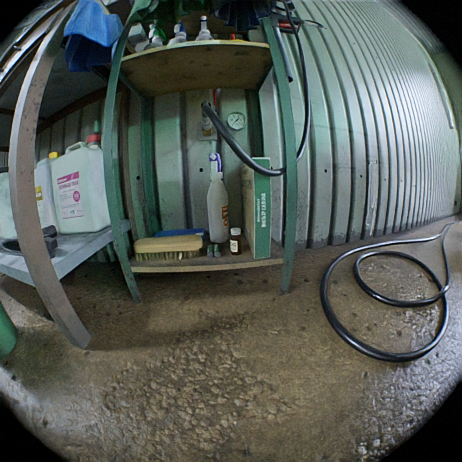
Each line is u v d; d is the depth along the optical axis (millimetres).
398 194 582
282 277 360
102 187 393
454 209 722
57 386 76
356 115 471
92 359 172
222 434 86
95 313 297
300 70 426
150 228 536
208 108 251
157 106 448
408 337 123
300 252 602
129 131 463
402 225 636
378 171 554
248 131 498
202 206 549
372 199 576
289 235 334
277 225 580
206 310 347
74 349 176
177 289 429
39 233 153
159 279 476
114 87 226
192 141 491
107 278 463
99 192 379
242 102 462
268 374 180
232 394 152
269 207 328
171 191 530
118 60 203
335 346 197
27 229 128
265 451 51
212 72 338
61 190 327
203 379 180
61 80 196
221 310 345
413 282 253
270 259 350
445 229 479
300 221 582
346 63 395
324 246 617
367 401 67
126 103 409
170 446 58
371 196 524
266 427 90
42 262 153
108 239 376
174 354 226
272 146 507
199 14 237
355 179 550
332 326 237
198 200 543
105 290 397
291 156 291
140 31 287
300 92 452
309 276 438
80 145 347
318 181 545
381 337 166
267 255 356
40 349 126
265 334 266
